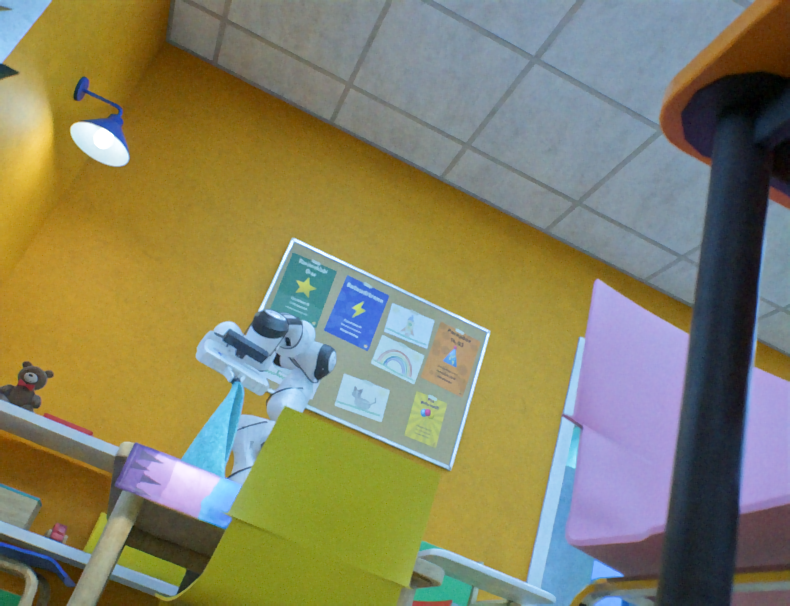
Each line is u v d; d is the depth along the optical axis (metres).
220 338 1.945
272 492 0.954
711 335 0.446
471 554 3.034
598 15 2.659
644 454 0.845
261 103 3.497
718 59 0.516
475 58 2.989
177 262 3.068
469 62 3.015
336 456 0.984
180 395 2.873
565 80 2.946
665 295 3.913
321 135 3.546
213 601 0.920
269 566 0.934
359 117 3.488
